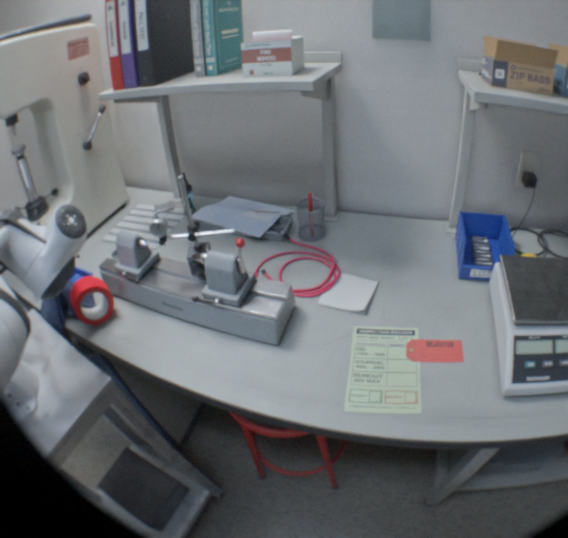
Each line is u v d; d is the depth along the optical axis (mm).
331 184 1082
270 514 871
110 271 754
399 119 1022
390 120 1029
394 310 776
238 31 899
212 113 1144
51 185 946
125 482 713
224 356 654
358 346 687
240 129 1149
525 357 546
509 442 451
